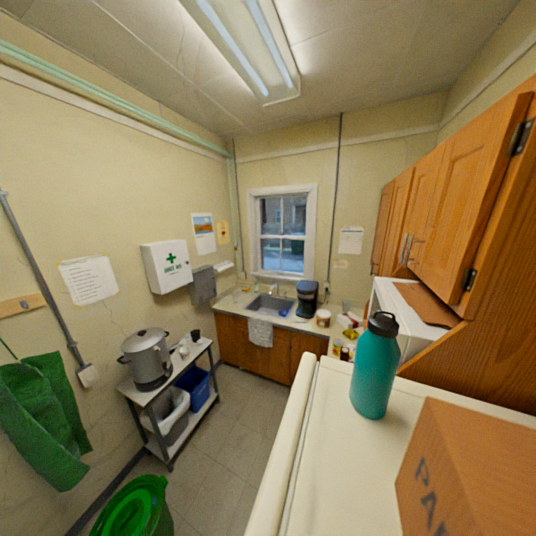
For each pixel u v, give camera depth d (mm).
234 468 1357
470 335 389
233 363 2169
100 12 704
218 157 1860
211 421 1670
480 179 347
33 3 669
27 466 877
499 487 138
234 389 1970
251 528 238
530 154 283
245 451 1453
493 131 328
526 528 120
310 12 723
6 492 826
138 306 1284
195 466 1373
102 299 1085
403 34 823
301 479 278
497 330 367
